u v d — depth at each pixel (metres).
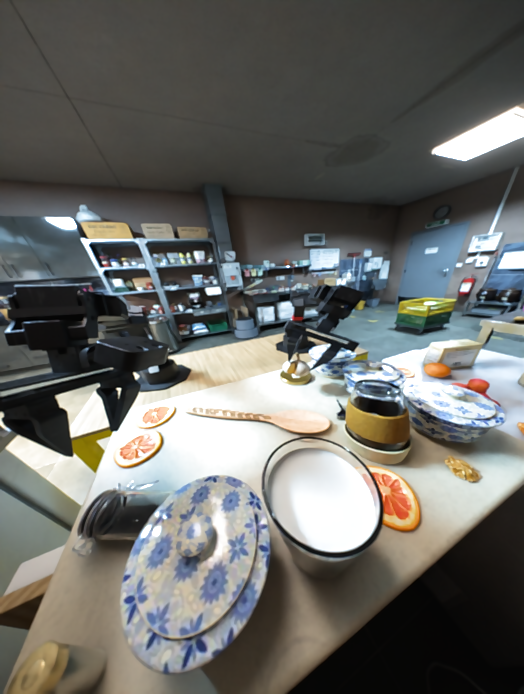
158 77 1.191
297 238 3.667
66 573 0.192
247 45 1.060
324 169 2.439
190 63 1.127
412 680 0.482
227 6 0.901
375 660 0.510
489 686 0.469
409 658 0.509
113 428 0.240
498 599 0.417
